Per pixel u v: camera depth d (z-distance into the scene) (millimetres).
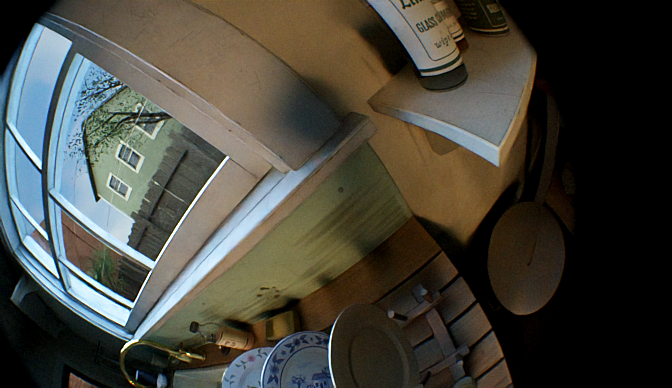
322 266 384
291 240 331
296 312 427
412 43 93
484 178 335
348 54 187
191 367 614
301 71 200
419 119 141
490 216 463
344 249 363
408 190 322
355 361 149
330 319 359
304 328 392
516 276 202
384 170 273
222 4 134
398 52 179
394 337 200
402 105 160
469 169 310
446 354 137
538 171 308
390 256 339
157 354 858
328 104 227
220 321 498
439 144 233
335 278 417
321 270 392
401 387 124
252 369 251
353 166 265
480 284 548
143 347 774
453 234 449
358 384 123
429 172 303
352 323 191
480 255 624
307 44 179
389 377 138
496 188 373
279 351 213
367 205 308
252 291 410
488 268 325
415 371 146
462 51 97
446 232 431
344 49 183
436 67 96
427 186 322
